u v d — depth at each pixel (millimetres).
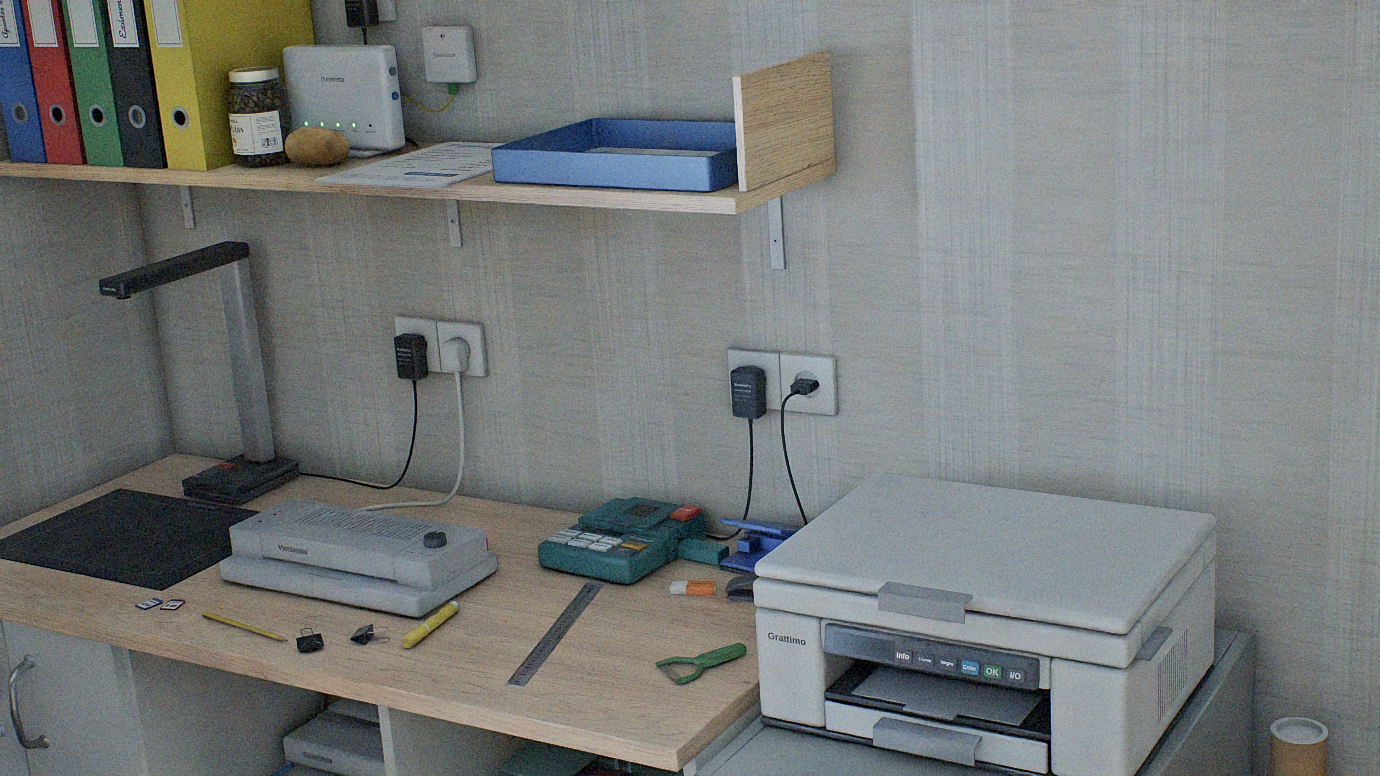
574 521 2837
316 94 2743
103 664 2625
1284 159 2204
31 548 2868
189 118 2681
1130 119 2282
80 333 3097
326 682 2376
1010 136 2366
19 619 2657
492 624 2488
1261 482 2329
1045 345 2422
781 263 2580
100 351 3137
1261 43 2179
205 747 2767
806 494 2671
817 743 2167
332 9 2852
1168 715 2110
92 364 3125
